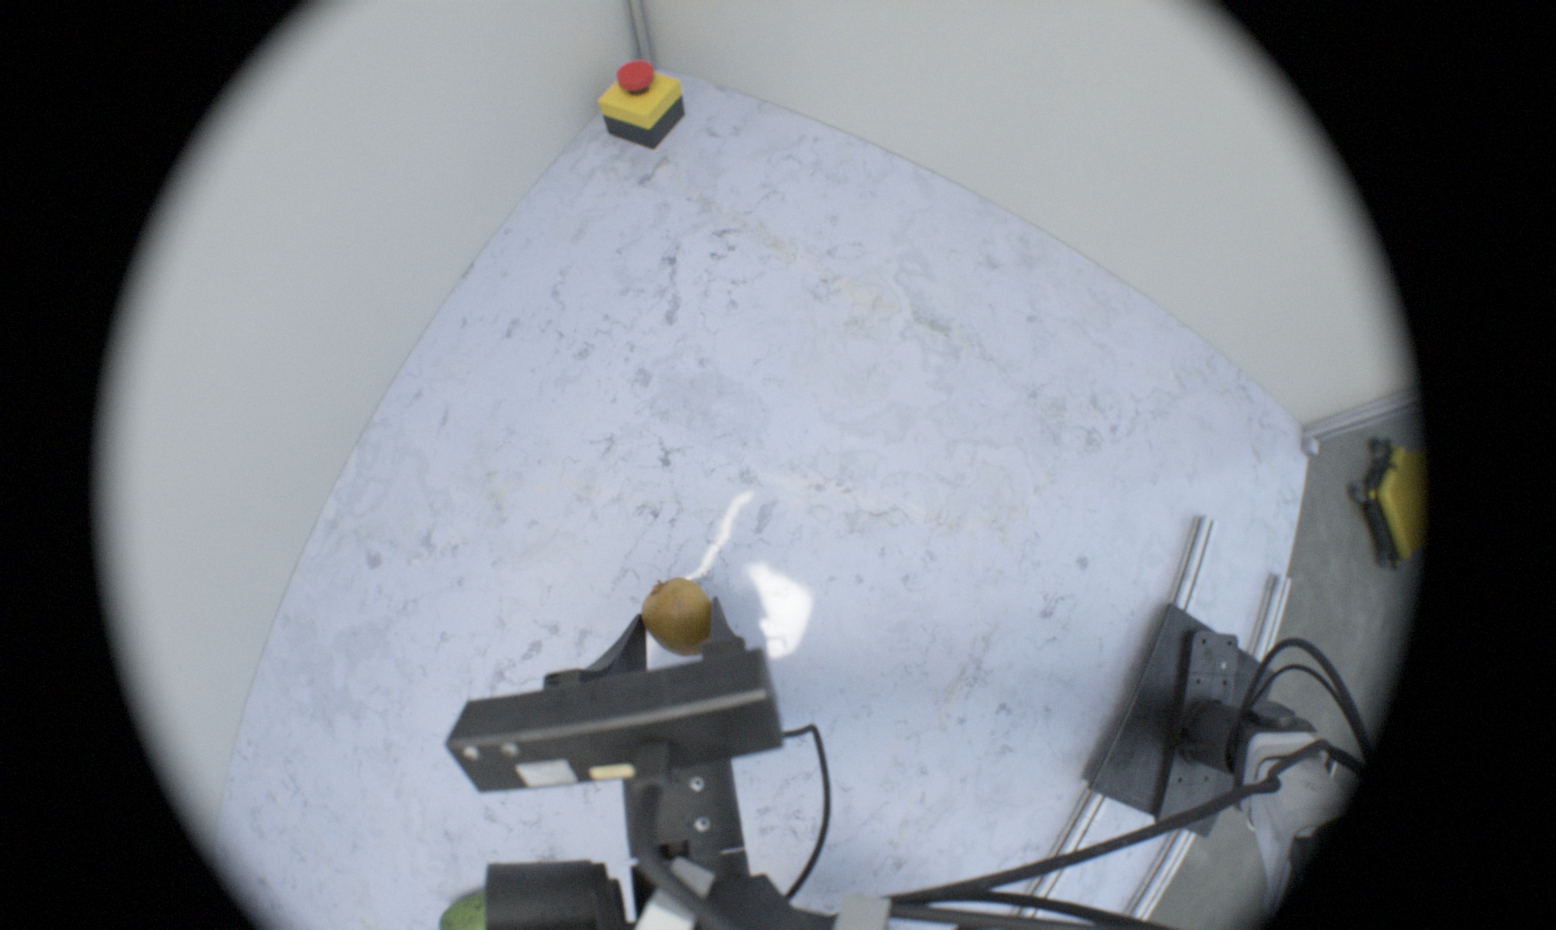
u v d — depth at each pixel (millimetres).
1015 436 468
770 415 470
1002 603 442
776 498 457
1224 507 458
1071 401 475
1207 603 441
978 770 417
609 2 426
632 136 511
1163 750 392
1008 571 447
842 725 425
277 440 364
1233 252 372
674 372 476
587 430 467
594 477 459
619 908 176
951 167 499
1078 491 459
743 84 523
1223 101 259
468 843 400
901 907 148
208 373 271
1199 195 349
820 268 495
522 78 404
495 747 161
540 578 444
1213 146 299
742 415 469
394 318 436
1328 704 1104
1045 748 419
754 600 442
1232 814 1060
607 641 435
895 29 374
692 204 508
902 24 366
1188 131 304
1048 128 390
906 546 450
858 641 437
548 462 461
